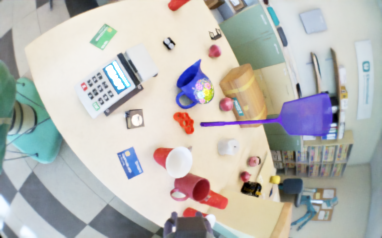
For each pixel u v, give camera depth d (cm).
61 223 49.3
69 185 65.4
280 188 224.5
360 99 106.4
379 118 76.0
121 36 36.0
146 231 97.5
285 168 273.8
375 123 86.8
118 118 34.7
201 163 52.7
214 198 45.2
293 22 137.5
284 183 188.5
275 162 280.7
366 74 81.7
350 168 153.7
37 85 19.3
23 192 32.4
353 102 121.2
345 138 141.9
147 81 41.4
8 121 13.2
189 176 41.8
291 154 239.5
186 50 53.1
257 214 39.2
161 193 40.1
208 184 41.7
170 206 41.5
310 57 149.7
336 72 119.5
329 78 142.0
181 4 46.0
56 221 46.6
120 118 35.0
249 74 59.0
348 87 120.4
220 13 197.3
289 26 145.4
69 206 60.2
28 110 36.6
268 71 170.5
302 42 146.1
